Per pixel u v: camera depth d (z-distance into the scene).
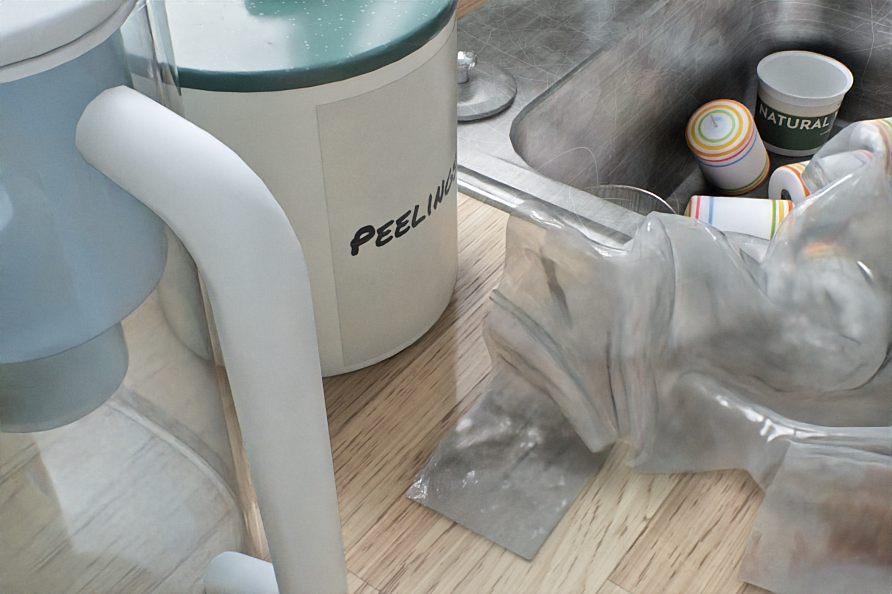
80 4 0.207
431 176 0.429
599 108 0.697
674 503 0.412
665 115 0.790
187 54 0.367
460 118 0.610
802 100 0.835
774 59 0.880
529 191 0.560
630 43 0.700
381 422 0.445
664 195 0.837
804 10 0.879
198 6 0.390
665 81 0.768
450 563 0.393
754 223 0.734
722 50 0.837
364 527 0.405
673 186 0.846
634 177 0.784
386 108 0.387
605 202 0.552
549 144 0.658
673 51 0.761
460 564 0.393
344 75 0.366
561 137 0.668
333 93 0.370
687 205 0.762
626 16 0.704
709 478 0.421
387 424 0.444
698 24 0.780
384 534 0.403
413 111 0.399
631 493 0.416
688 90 0.809
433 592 0.384
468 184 0.563
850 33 0.870
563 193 0.558
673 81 0.780
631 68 0.714
